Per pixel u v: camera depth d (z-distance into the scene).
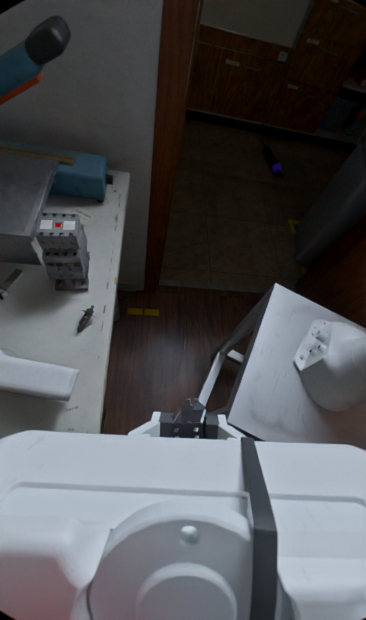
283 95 1.987
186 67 0.525
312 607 0.069
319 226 1.419
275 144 2.259
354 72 2.044
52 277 0.422
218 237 1.607
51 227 0.375
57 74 0.538
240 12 1.592
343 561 0.077
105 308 0.462
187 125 2.129
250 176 1.968
